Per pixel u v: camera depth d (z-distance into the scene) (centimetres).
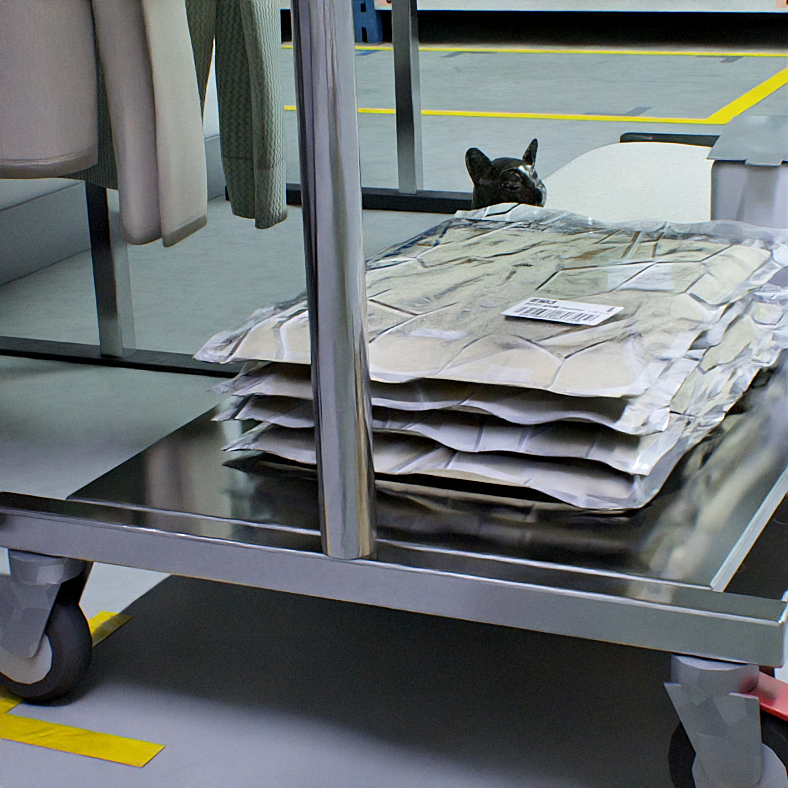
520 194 134.7
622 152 183.7
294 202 229.7
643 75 326.1
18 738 98.0
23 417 151.5
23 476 137.8
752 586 113.2
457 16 424.4
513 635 107.9
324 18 81.1
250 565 92.2
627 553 88.8
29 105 120.4
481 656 105.4
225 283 192.5
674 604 83.0
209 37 136.2
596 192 166.2
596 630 84.9
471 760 93.9
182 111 123.2
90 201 161.2
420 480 99.6
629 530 91.6
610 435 96.2
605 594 84.3
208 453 105.3
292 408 103.6
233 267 199.2
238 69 139.9
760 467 99.4
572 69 337.2
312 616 111.6
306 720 98.8
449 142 268.5
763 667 84.9
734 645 82.1
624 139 200.2
